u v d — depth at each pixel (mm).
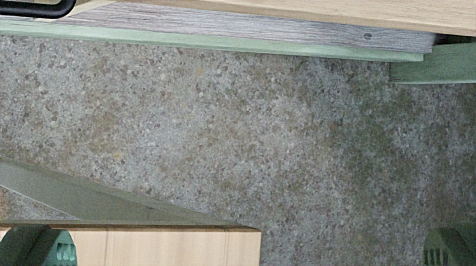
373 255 1588
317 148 1510
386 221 1601
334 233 1538
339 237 1544
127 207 514
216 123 1400
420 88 1633
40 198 693
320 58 1506
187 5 450
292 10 462
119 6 1174
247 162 1435
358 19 494
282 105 1467
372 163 1578
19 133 1230
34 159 1243
